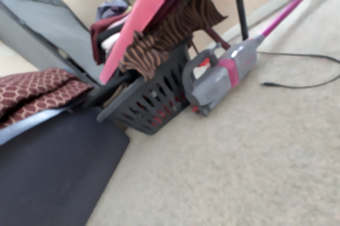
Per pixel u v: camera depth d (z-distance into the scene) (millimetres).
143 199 247
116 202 301
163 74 312
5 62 664
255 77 296
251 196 133
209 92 269
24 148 201
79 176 313
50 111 247
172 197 204
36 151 221
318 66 190
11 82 210
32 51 663
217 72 263
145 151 410
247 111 234
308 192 103
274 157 146
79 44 745
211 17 233
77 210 292
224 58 277
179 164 254
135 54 211
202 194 174
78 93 312
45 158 235
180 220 166
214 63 281
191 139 290
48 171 237
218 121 272
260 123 195
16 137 192
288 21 397
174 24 223
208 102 291
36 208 206
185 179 215
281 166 134
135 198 265
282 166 133
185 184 207
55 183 248
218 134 243
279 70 253
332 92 147
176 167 254
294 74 216
